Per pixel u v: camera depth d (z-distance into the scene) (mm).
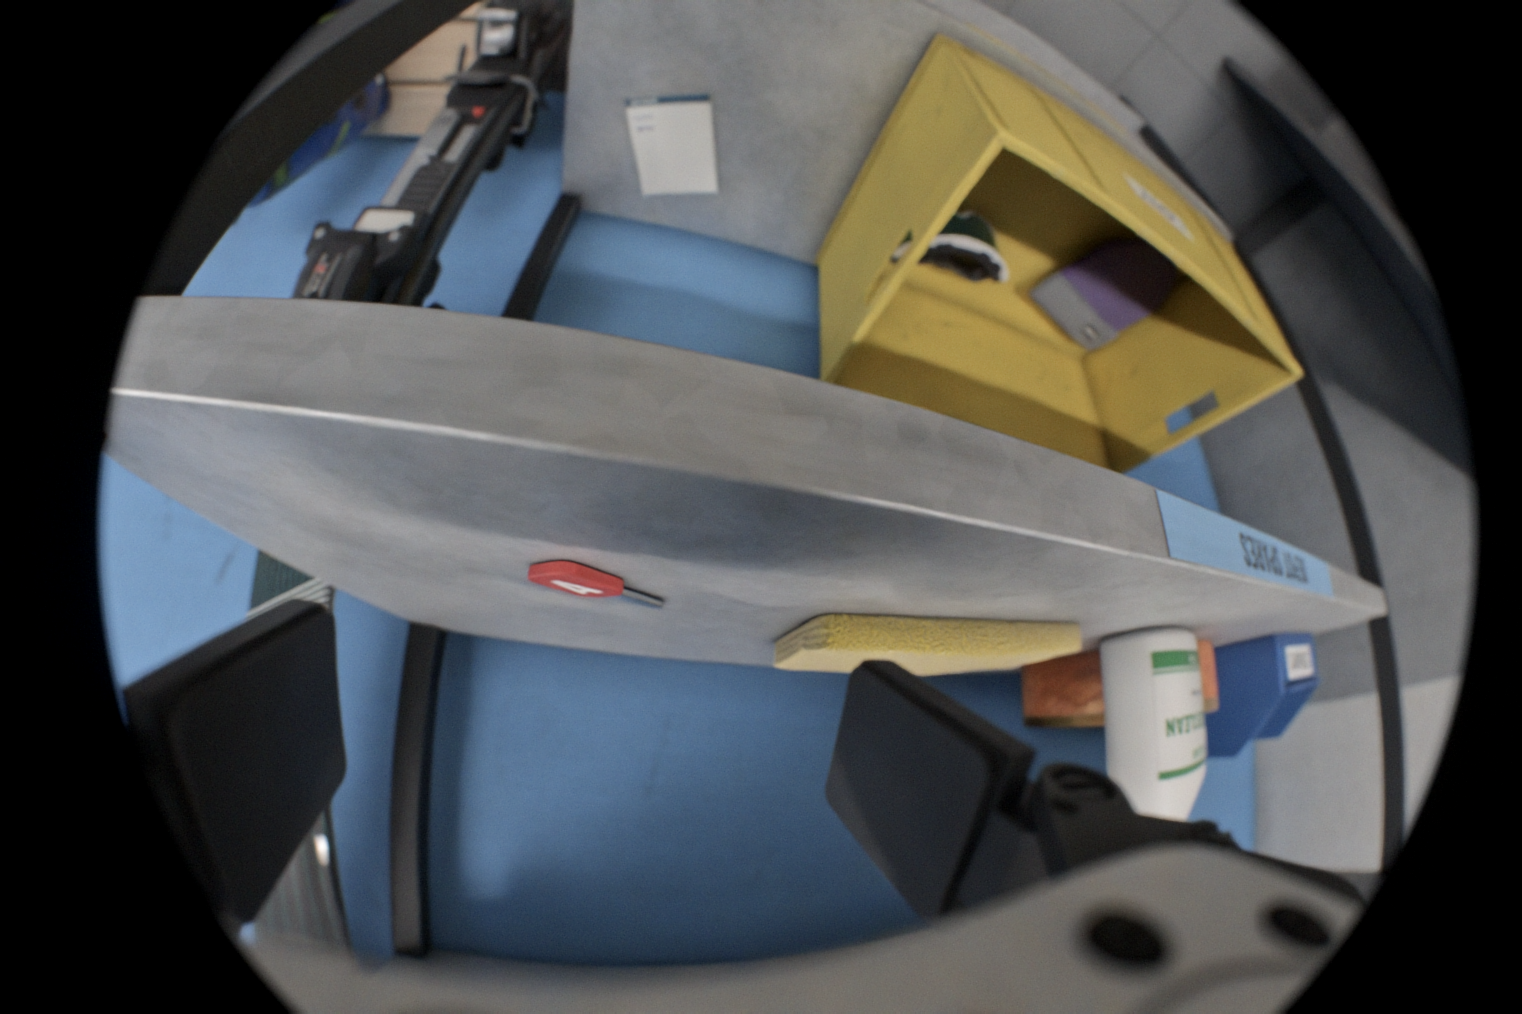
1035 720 419
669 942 391
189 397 55
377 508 109
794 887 450
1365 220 435
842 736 89
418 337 77
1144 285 619
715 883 427
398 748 332
